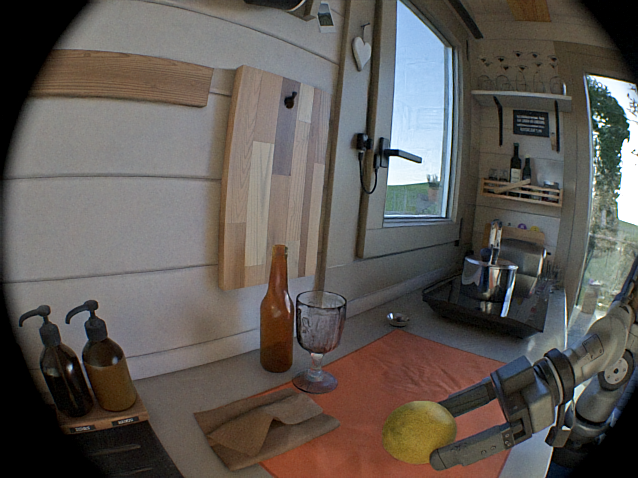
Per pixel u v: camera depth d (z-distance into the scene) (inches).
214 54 16.29
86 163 11.83
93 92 10.60
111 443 8.90
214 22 15.50
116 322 14.28
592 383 14.58
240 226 19.28
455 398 11.86
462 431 13.99
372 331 28.28
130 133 13.57
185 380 16.72
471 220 59.13
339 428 14.65
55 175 10.47
